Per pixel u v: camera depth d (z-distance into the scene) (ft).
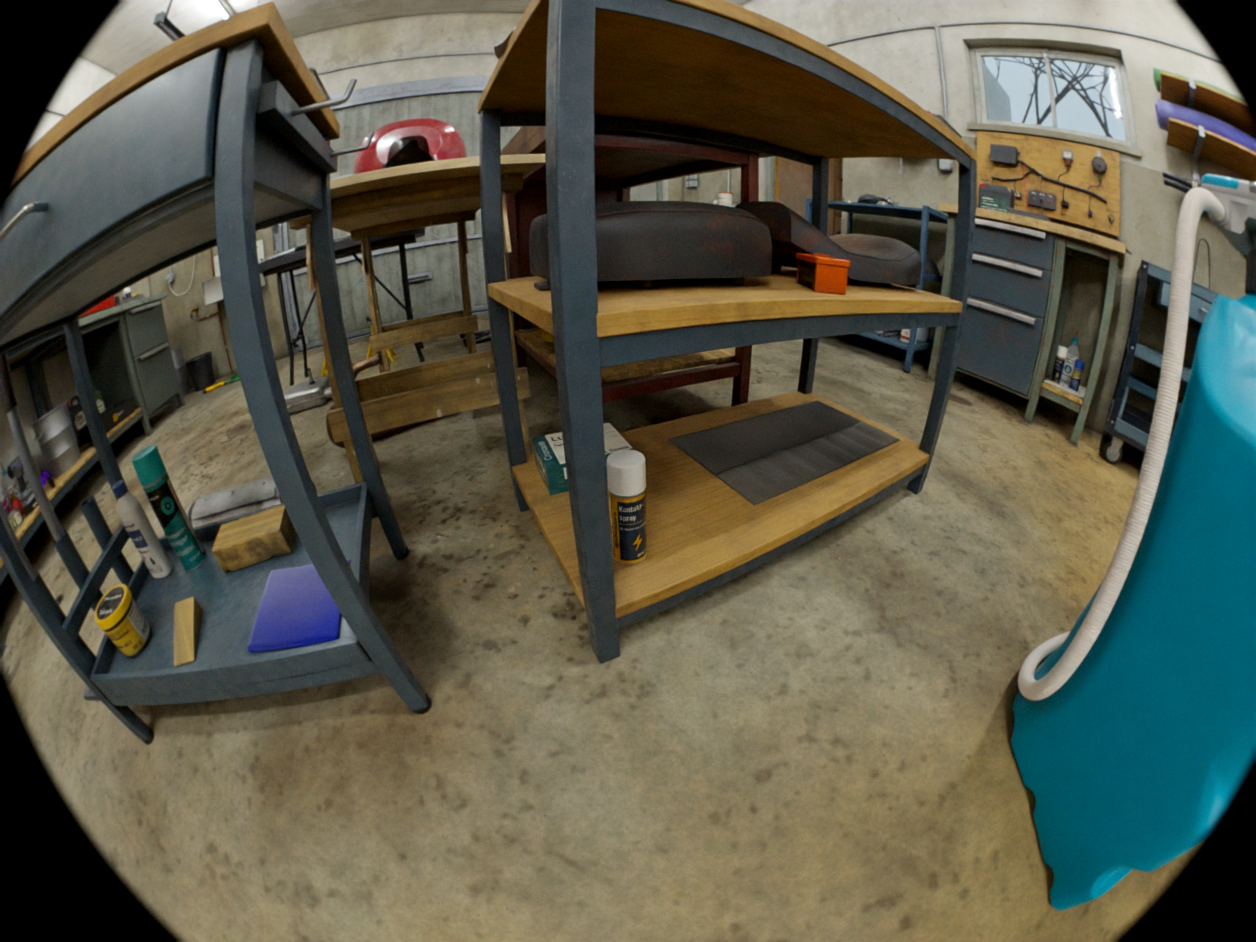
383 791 1.150
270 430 0.897
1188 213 0.381
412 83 7.409
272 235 7.298
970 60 4.003
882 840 0.976
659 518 2.385
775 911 0.798
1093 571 1.980
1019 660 1.578
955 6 3.345
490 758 1.416
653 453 3.058
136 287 4.692
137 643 0.830
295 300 5.938
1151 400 3.190
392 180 2.204
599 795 1.308
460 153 4.075
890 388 5.533
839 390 5.388
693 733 1.581
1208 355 0.470
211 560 1.591
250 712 1.243
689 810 1.245
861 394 5.274
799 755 1.428
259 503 2.476
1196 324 1.863
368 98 6.957
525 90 1.653
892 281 2.346
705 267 1.666
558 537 2.232
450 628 2.069
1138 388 2.898
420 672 1.778
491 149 1.979
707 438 3.252
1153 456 0.664
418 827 1.043
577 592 1.915
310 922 0.428
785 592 2.343
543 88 1.659
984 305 4.650
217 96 0.418
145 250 0.736
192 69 0.294
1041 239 3.570
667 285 1.847
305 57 5.303
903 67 5.101
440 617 2.132
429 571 2.461
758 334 1.590
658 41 1.187
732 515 2.397
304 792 0.996
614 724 1.628
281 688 1.151
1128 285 3.160
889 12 4.554
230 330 0.736
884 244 2.619
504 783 1.316
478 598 2.293
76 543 1.566
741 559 2.118
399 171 2.100
